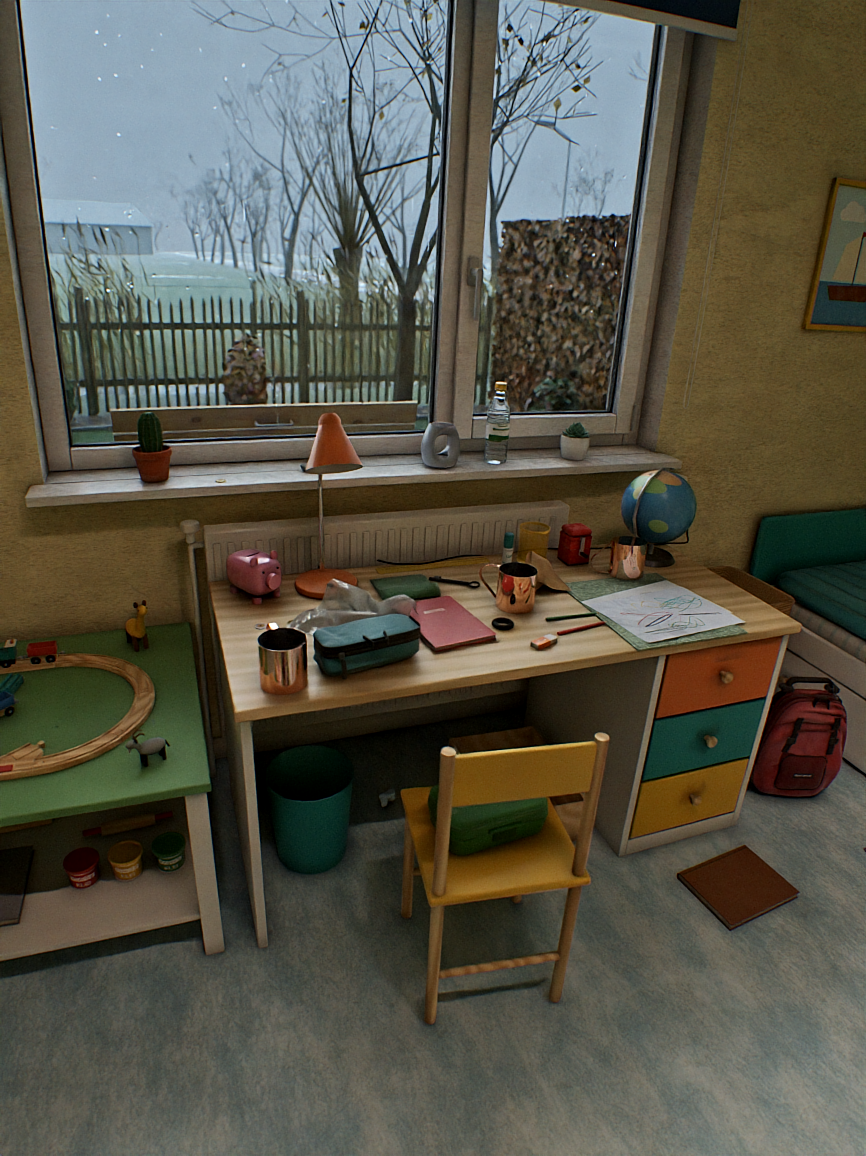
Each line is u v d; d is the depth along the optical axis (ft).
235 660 4.716
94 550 5.863
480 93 5.721
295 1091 4.184
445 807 3.865
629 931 5.356
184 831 5.574
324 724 7.245
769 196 6.666
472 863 4.364
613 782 6.012
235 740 4.970
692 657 5.384
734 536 8.188
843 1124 4.088
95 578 5.953
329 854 5.707
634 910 5.538
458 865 4.344
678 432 7.364
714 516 7.969
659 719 5.553
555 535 6.885
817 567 8.382
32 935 4.626
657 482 6.268
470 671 4.729
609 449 7.393
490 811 4.436
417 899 5.557
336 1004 4.718
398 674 4.655
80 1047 4.336
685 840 6.254
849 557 8.763
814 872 5.948
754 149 6.429
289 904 5.452
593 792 4.045
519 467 6.573
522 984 4.917
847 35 6.287
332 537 6.123
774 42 6.092
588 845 4.214
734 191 6.527
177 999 4.682
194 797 4.458
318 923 5.307
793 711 6.354
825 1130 4.057
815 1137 4.021
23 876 4.998
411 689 4.551
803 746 6.500
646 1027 4.651
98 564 5.917
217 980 4.829
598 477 7.247
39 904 4.855
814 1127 4.073
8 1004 4.555
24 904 4.846
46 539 5.700
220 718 6.440
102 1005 4.604
